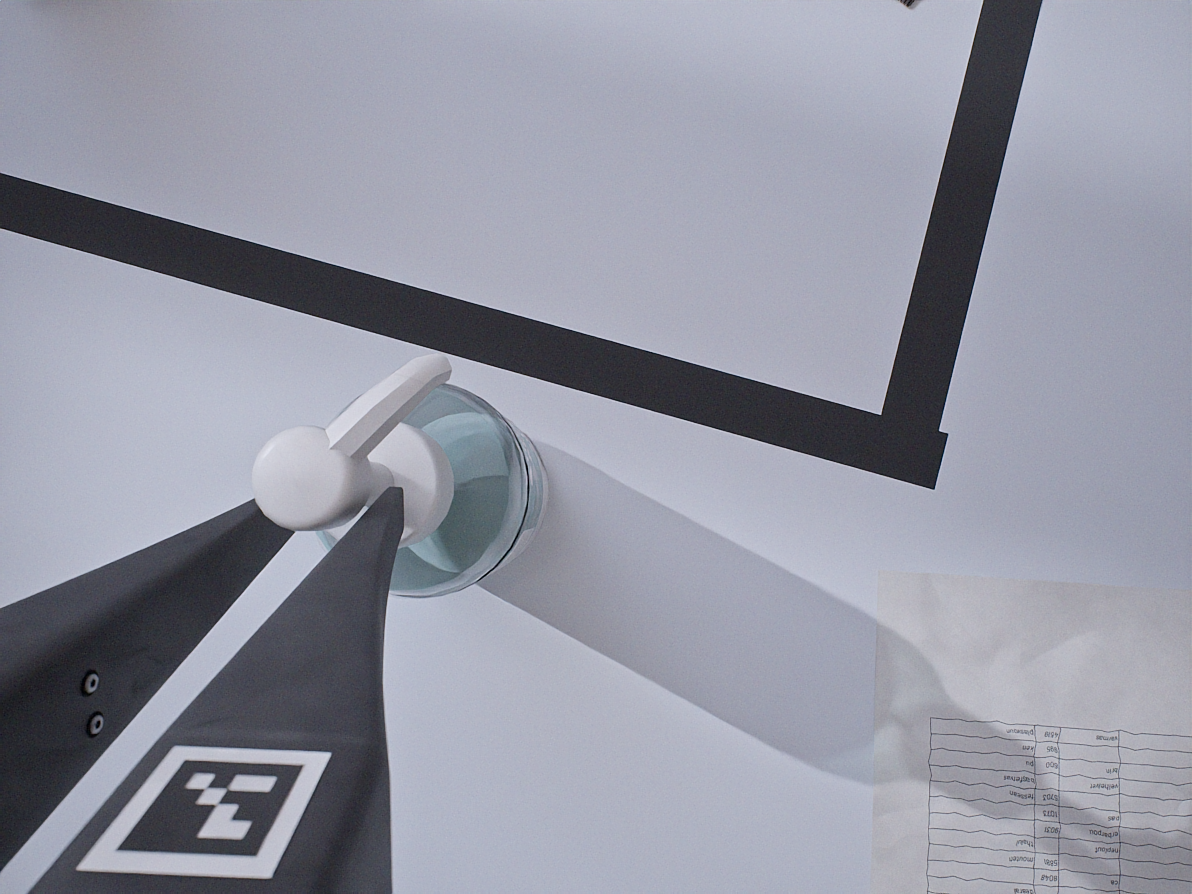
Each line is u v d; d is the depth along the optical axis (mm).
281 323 373
